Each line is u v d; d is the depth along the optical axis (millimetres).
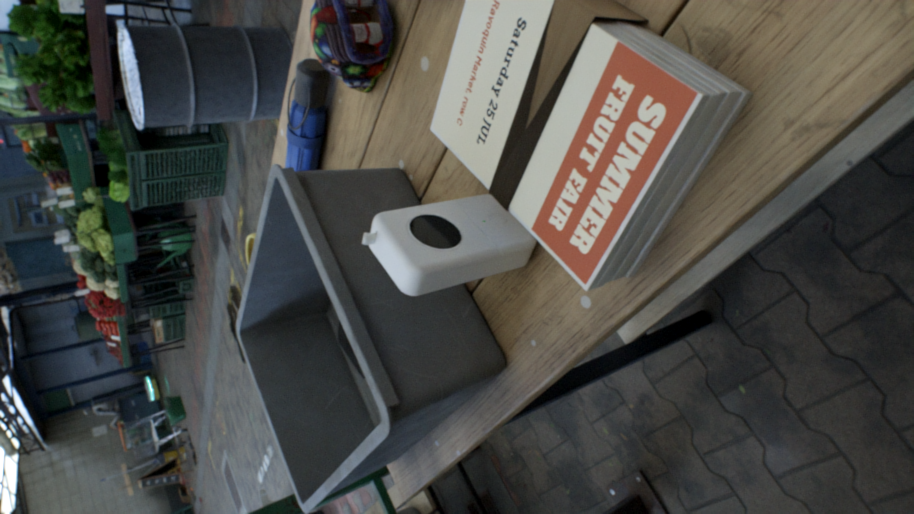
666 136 314
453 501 2388
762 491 1223
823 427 1089
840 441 1067
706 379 1284
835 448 1078
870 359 998
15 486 11417
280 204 616
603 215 362
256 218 3859
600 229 366
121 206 5227
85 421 12808
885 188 927
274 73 2735
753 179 331
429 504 1905
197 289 6229
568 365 498
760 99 319
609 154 348
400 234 441
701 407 1308
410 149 630
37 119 4941
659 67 309
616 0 381
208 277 5594
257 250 677
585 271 384
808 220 1037
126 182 3947
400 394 488
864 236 967
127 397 13439
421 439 754
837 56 283
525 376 546
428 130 594
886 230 938
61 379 13116
